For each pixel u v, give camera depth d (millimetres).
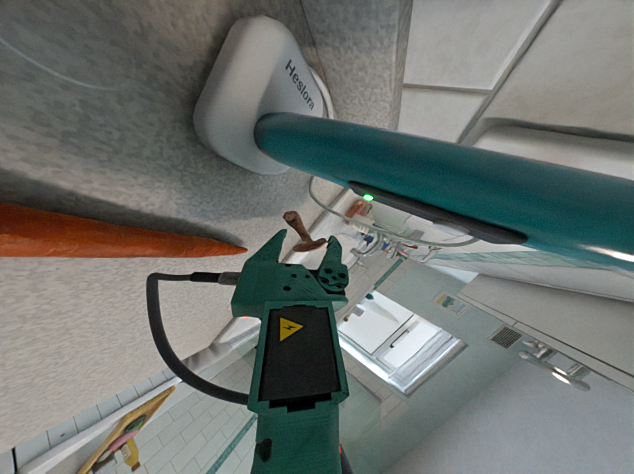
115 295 110
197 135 84
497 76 79
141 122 69
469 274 816
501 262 357
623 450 755
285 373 53
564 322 298
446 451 1285
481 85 85
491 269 464
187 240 104
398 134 55
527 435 1018
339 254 147
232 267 182
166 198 93
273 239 141
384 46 79
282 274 96
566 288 320
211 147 81
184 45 63
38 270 77
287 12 77
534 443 973
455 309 1544
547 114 83
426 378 1571
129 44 56
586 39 58
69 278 87
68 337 107
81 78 54
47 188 63
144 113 68
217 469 1160
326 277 103
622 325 239
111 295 108
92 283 96
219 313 234
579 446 850
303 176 164
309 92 91
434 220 62
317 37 89
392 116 116
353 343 1964
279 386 50
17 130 52
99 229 70
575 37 59
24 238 53
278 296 84
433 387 1524
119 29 53
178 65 66
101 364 143
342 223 344
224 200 120
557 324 304
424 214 59
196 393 1494
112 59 55
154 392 937
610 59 60
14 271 72
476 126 105
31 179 60
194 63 68
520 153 97
